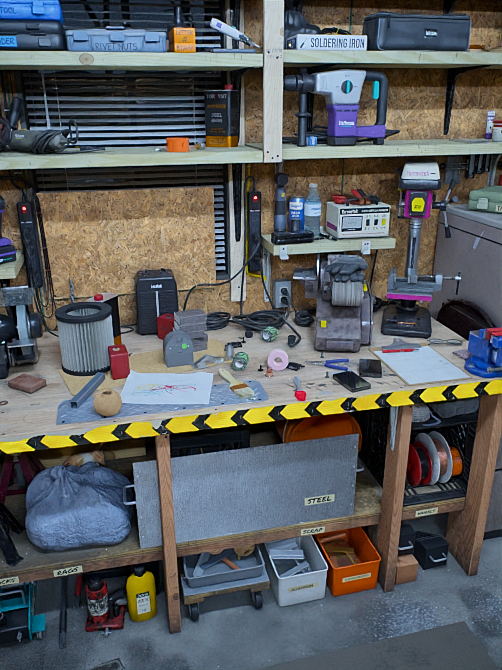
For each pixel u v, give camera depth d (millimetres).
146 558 2031
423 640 2024
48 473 2074
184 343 2014
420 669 1921
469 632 2052
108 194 2229
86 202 2221
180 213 2315
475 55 2081
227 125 2114
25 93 2126
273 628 2076
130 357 2115
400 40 2019
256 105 2248
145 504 1958
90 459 2342
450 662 1943
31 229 2187
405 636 2039
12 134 1967
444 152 2181
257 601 2122
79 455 2324
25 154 1919
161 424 1726
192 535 2046
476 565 2283
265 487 2044
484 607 2157
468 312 2409
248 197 2335
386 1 2222
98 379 1893
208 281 2438
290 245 2254
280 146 2019
